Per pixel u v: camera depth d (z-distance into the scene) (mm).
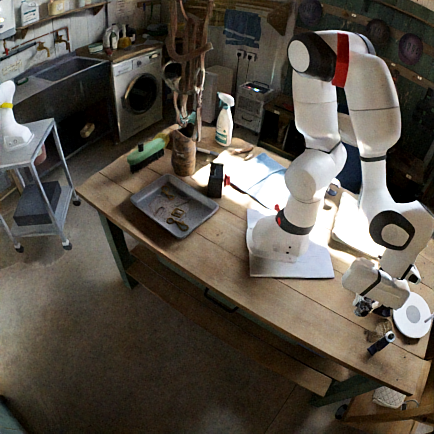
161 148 1234
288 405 1285
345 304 858
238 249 977
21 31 1527
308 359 1257
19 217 1579
